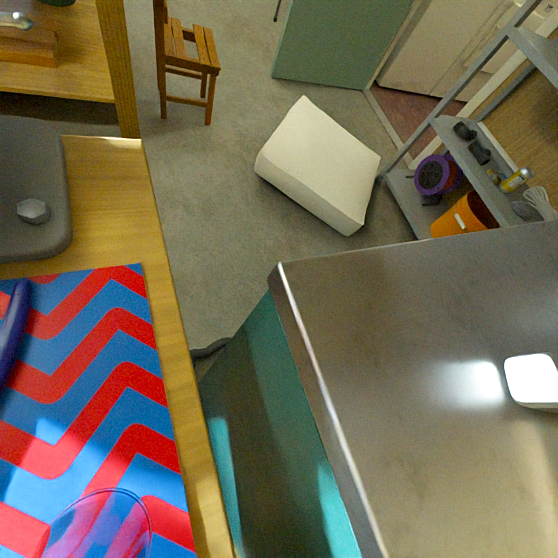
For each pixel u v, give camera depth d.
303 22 1.768
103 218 0.225
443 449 0.186
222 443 0.635
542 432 0.222
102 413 0.170
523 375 0.219
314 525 0.230
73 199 0.223
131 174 0.251
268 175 1.421
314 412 0.192
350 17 1.844
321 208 1.467
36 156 0.213
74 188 0.227
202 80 1.591
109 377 0.179
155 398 0.183
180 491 0.167
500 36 1.191
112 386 0.178
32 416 0.159
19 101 1.254
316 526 0.226
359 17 1.864
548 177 1.454
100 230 0.220
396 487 0.165
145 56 1.663
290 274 0.203
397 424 0.182
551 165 1.437
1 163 0.202
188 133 1.521
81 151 0.244
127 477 0.162
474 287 0.270
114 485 0.159
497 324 0.258
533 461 0.207
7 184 0.197
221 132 1.612
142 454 0.169
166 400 0.185
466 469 0.186
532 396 0.210
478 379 0.222
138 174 0.254
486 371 0.229
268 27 2.328
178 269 1.177
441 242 0.282
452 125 1.527
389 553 0.150
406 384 0.198
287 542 0.308
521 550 0.175
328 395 0.175
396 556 0.150
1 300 0.177
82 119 1.327
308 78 2.125
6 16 0.214
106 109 1.400
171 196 1.316
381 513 0.156
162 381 0.188
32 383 0.165
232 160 1.548
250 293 1.245
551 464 0.211
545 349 0.266
